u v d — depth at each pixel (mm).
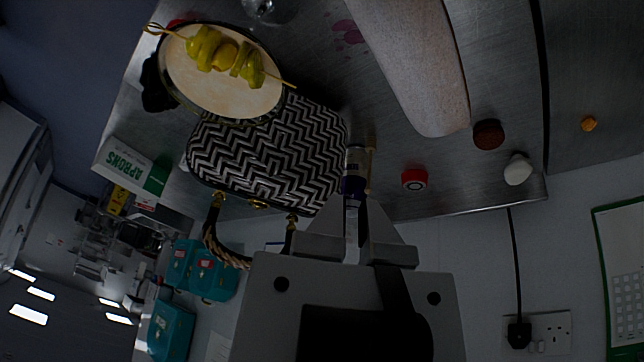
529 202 458
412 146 473
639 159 325
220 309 1045
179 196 1068
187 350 1033
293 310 92
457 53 257
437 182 570
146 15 1203
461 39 268
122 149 702
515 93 312
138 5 1140
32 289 3259
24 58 1480
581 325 308
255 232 1132
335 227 133
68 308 3445
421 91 293
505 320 413
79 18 1184
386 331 78
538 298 394
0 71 1625
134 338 3615
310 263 107
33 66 1579
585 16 188
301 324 80
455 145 445
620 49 195
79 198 5889
